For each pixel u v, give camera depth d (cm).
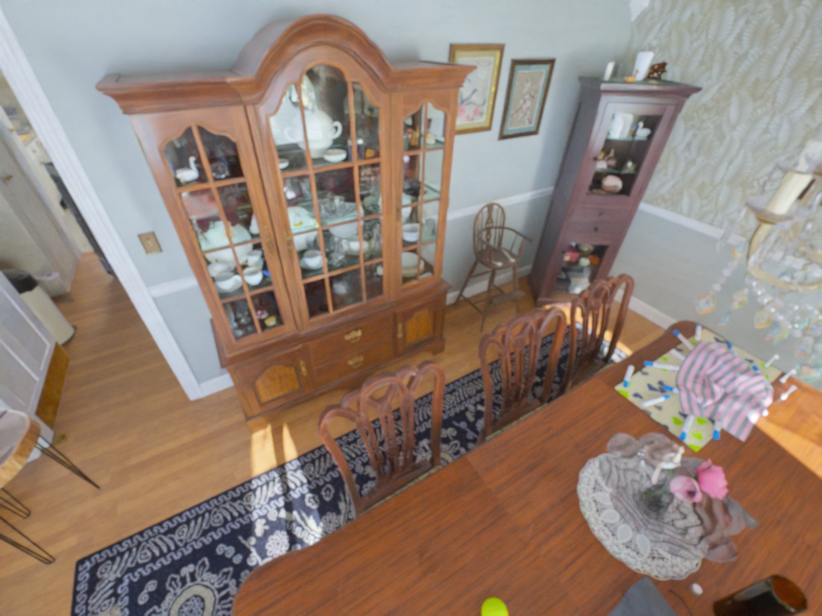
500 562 103.7
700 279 268.7
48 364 238.5
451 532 110.0
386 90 149.4
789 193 52.9
